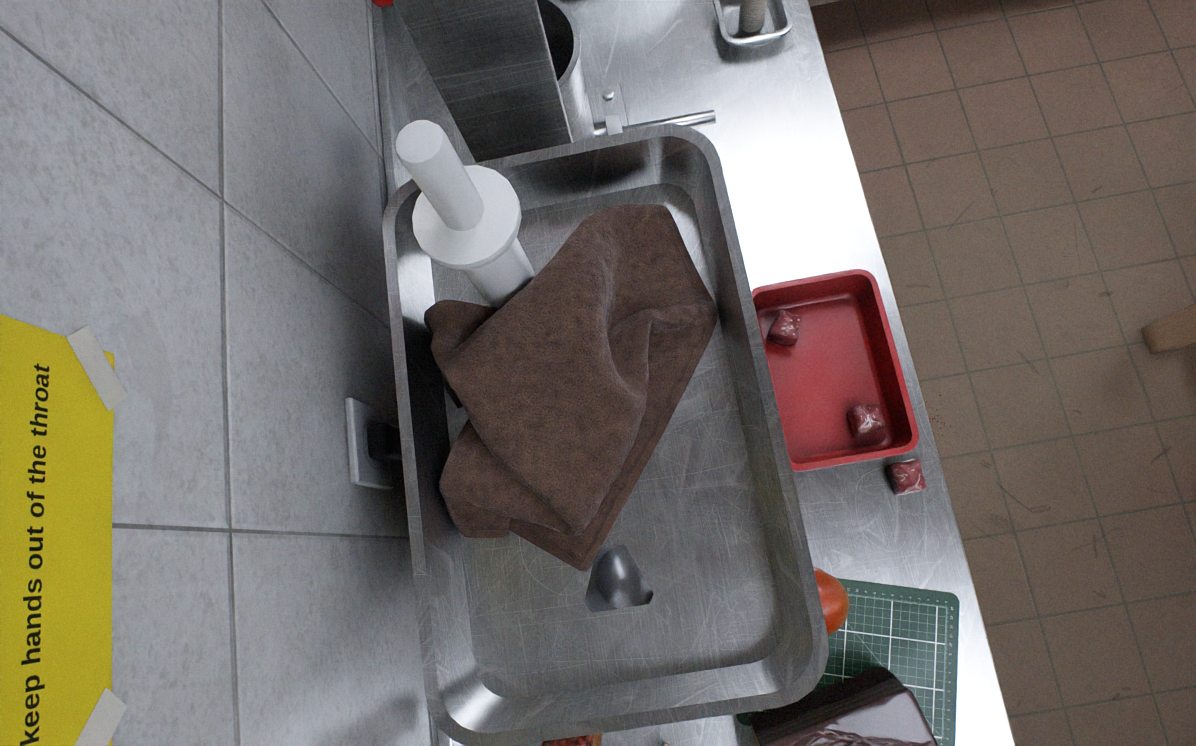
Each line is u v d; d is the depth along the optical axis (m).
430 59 0.539
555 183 0.571
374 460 0.683
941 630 0.770
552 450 0.506
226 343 0.488
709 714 0.440
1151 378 1.660
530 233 0.590
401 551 0.737
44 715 0.295
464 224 0.442
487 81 0.574
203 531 0.427
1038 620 1.570
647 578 0.515
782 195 0.913
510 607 0.522
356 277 0.748
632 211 0.562
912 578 0.789
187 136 0.482
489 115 0.618
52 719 0.298
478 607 0.524
